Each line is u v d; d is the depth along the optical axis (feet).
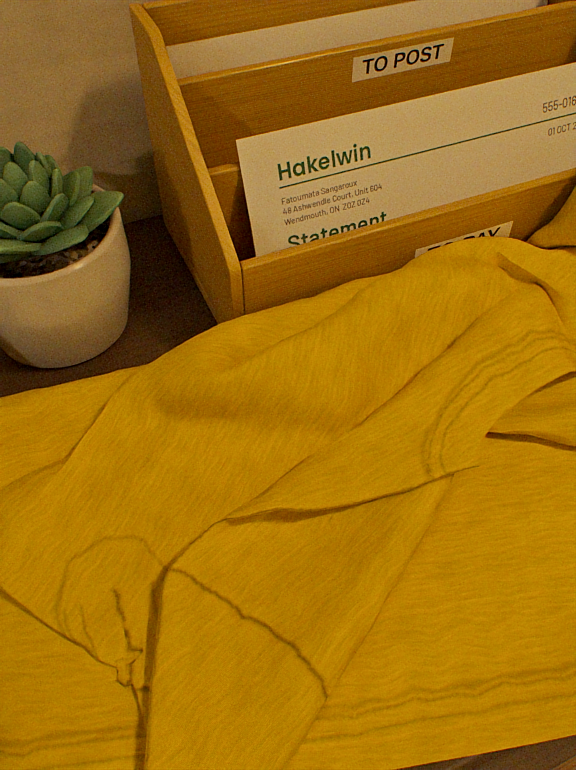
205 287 1.240
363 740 0.789
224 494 0.960
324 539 0.911
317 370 0.978
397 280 1.071
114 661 0.814
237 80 1.113
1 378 1.156
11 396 1.057
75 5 1.153
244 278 1.061
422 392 1.003
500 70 1.321
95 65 1.233
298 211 1.139
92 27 1.187
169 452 0.989
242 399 0.969
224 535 0.890
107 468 0.977
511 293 1.115
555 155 1.293
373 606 0.827
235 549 0.894
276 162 1.090
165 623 0.813
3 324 1.053
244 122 1.171
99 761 0.754
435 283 1.088
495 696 0.828
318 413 0.996
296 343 0.986
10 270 1.072
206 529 0.875
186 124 1.045
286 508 0.896
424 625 0.857
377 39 1.182
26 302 1.017
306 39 1.237
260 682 0.770
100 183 1.398
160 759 0.730
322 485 0.925
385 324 1.042
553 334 1.091
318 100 1.201
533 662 0.853
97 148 1.343
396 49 1.193
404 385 1.061
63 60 1.205
